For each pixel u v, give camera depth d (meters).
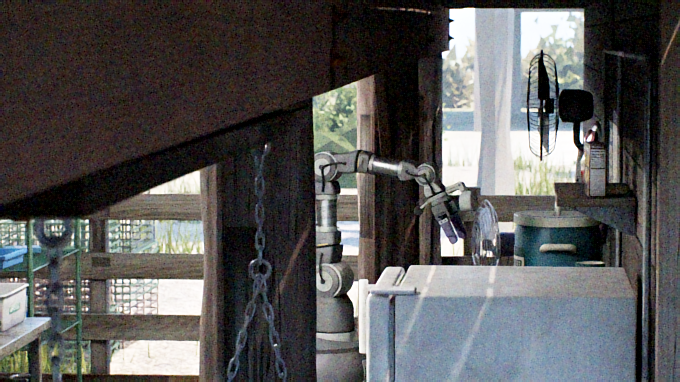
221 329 3.810
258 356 3.788
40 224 1.865
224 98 2.478
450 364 4.172
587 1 7.671
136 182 1.924
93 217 9.803
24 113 1.496
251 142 2.719
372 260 7.395
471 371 4.169
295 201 3.796
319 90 3.609
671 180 3.971
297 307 3.810
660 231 3.982
